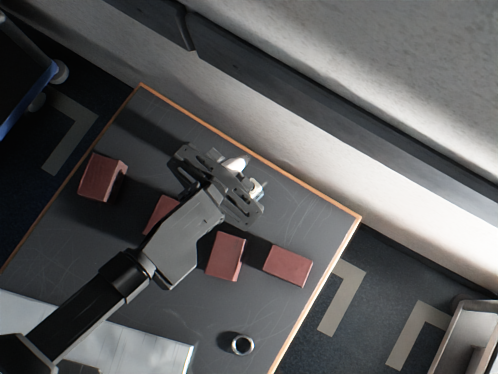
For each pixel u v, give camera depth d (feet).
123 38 3.021
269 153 3.885
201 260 2.944
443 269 4.763
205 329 2.851
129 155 2.961
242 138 3.881
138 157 2.975
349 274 4.749
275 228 3.126
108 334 2.628
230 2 1.888
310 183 4.141
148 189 2.949
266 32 1.985
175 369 2.692
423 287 4.920
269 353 2.925
